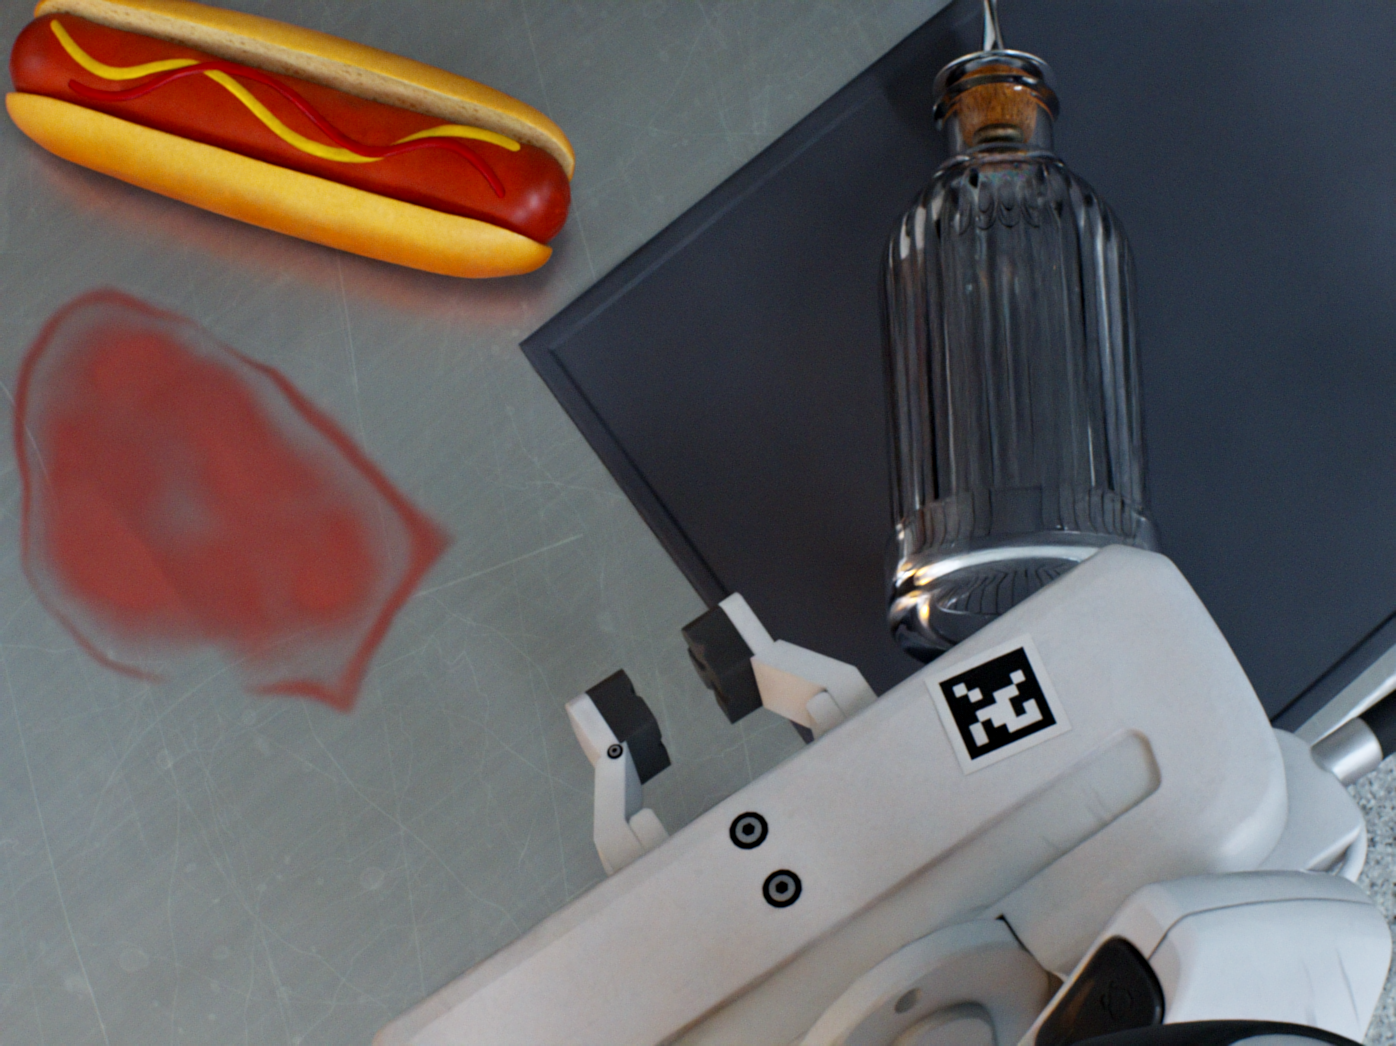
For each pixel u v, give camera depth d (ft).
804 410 2.890
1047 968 2.273
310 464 2.884
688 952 2.327
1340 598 2.857
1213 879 2.074
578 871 2.814
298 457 2.885
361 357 2.905
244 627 2.854
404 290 2.918
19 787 2.827
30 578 2.864
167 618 2.856
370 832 2.820
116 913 2.805
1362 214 2.928
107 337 2.907
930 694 2.395
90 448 2.886
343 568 2.865
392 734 2.837
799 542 2.866
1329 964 2.105
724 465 2.880
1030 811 2.342
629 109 2.952
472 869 2.814
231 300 2.916
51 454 2.885
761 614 2.853
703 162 2.942
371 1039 2.784
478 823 2.822
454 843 2.818
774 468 2.879
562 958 2.343
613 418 2.888
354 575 2.864
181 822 2.821
